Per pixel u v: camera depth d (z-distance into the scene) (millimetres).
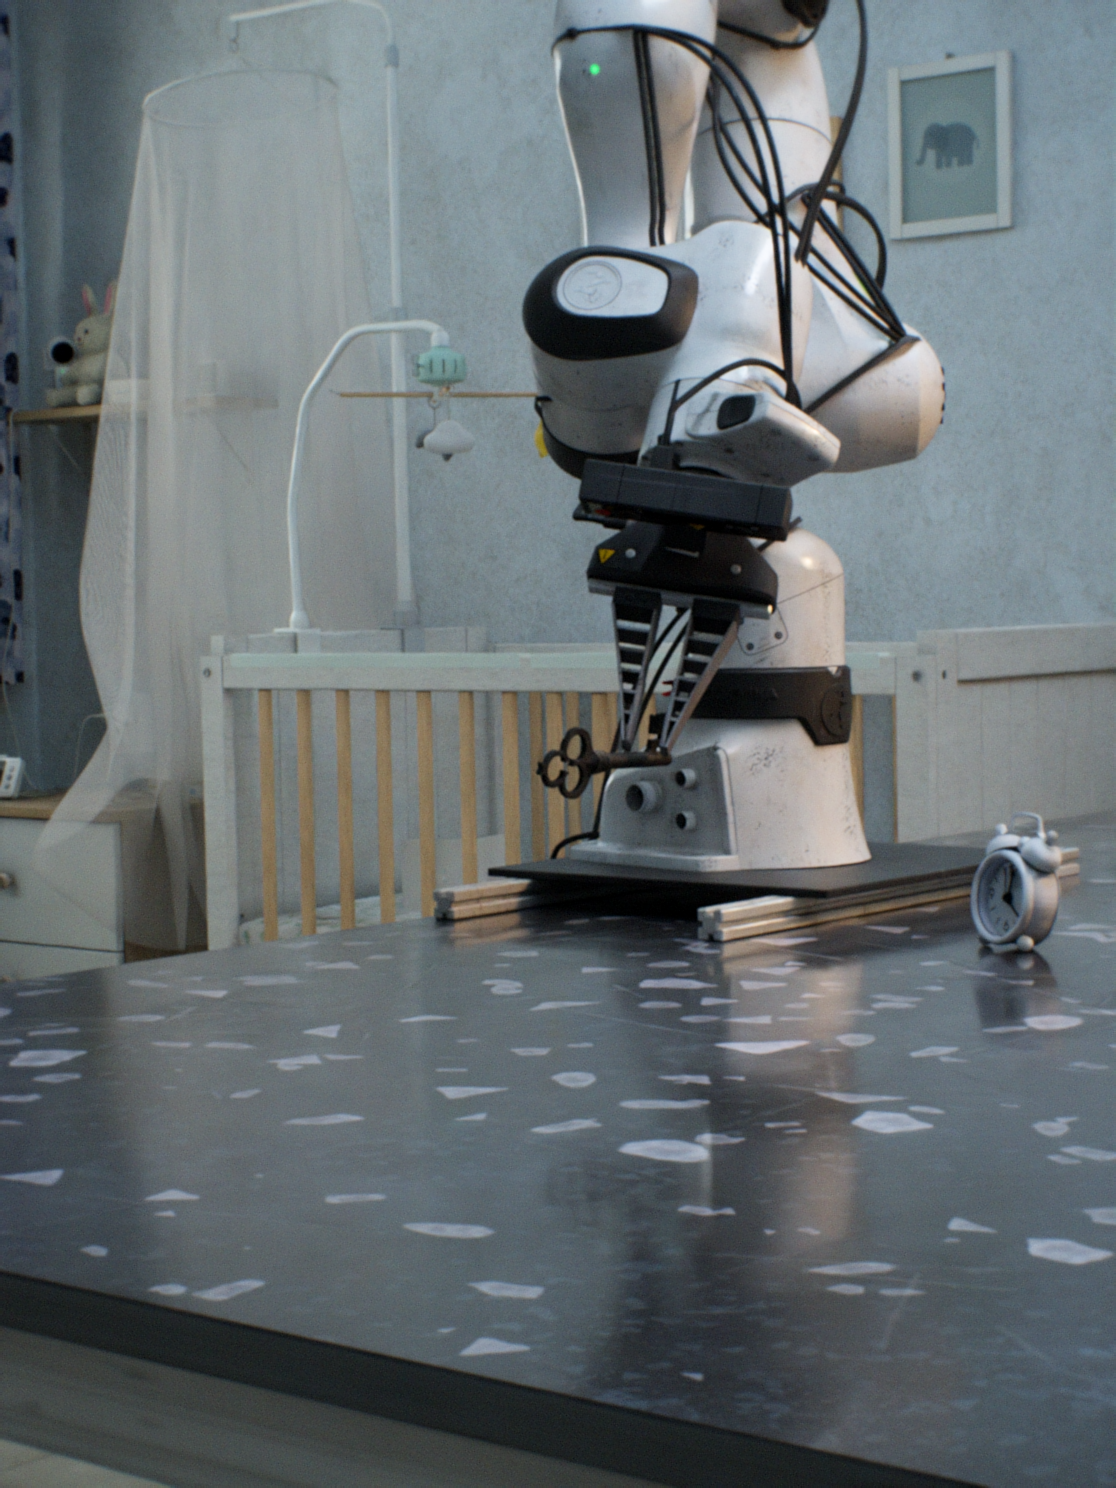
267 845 4132
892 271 4242
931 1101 1201
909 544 4249
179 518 4844
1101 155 4013
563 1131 1151
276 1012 1494
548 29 4631
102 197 5329
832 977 1584
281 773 4305
